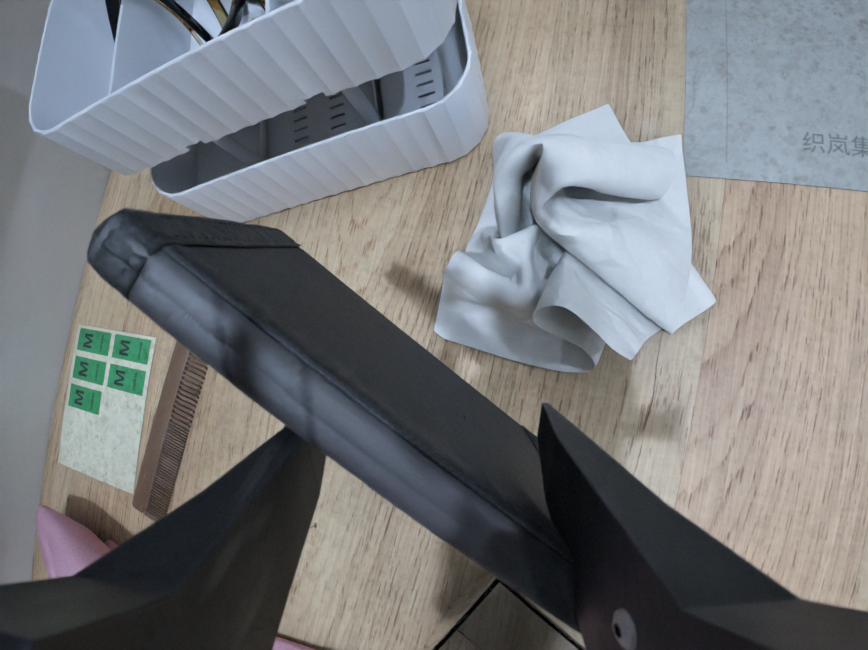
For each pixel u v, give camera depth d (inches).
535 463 5.16
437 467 3.14
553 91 12.11
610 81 11.67
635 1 11.73
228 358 2.93
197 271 2.89
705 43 10.99
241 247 4.23
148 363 15.17
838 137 9.75
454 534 3.18
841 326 9.33
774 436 9.50
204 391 14.28
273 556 3.12
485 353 11.75
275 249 5.12
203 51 7.53
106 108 8.39
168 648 2.01
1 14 12.05
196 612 2.24
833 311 9.43
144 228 2.87
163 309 2.86
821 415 9.25
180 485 14.13
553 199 9.63
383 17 7.50
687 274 9.75
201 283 2.89
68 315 16.79
